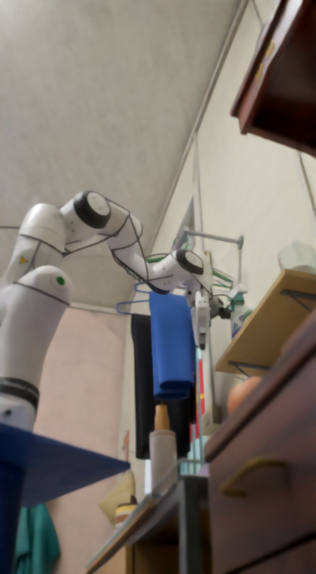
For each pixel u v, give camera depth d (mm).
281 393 543
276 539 495
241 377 1743
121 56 2802
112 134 3194
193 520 736
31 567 3029
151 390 1758
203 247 2484
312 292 1205
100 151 3293
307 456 471
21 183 3495
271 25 954
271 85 1052
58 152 3298
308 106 1091
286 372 533
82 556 3298
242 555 561
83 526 3424
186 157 3253
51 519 3302
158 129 3168
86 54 2790
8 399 878
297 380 514
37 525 3221
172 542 1122
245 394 715
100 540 3397
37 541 3140
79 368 4165
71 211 1251
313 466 458
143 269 1556
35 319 978
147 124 3140
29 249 1111
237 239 1978
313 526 437
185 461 788
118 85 2938
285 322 1302
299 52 996
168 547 1024
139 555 999
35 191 3551
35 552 3087
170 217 3440
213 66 2852
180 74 2888
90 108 3052
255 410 598
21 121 3117
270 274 1655
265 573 501
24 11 2589
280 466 505
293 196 1591
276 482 519
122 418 3892
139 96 2993
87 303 4575
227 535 612
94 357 4267
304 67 1021
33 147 3266
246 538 560
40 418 3815
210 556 1035
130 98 3003
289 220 1588
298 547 486
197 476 780
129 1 2567
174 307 1873
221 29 2687
